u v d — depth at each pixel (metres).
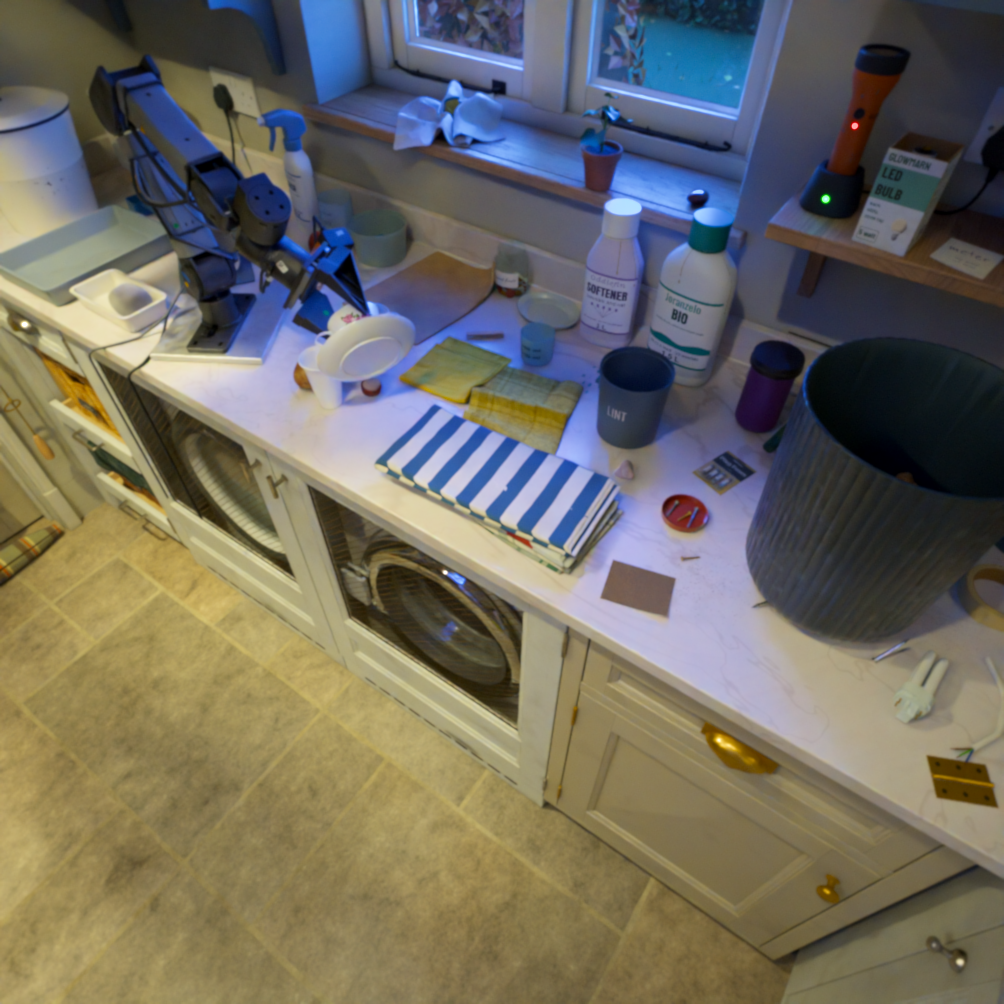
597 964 1.400
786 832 0.969
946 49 0.834
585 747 1.198
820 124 0.960
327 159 1.566
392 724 1.737
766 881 1.134
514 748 1.421
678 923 1.450
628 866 1.522
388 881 1.499
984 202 0.907
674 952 1.415
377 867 1.517
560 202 1.282
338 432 1.114
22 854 1.529
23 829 1.564
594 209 1.250
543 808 1.603
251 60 1.509
